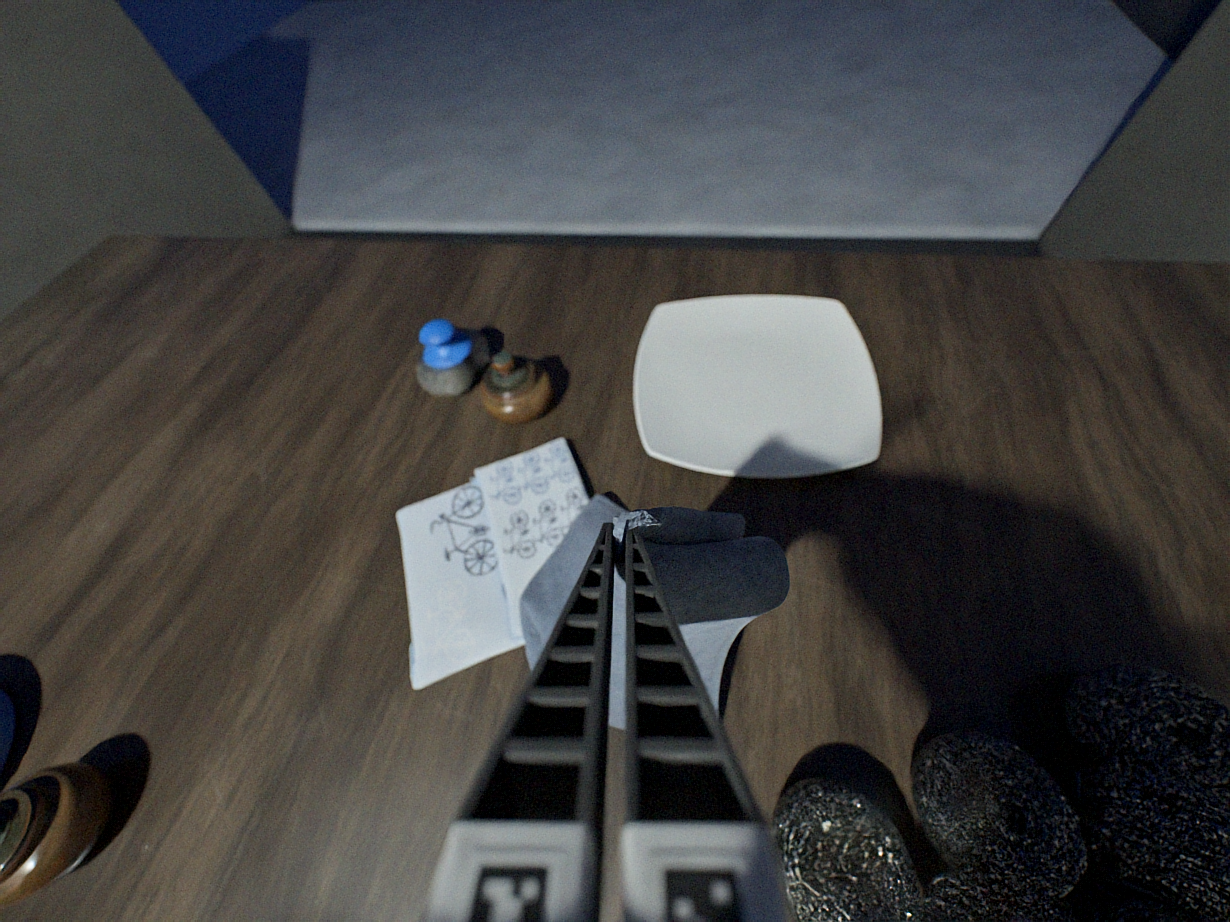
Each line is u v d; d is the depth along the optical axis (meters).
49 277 1.439
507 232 2.000
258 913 0.310
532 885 0.063
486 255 0.689
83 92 1.465
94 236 1.530
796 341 0.515
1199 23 3.547
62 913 0.323
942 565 0.376
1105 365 0.459
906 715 0.325
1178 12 3.683
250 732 0.371
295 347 0.627
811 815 0.266
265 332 0.653
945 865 0.283
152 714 0.388
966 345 0.493
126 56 1.556
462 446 0.501
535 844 0.067
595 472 0.463
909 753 0.314
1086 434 0.422
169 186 1.718
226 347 0.645
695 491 0.439
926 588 0.368
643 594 0.126
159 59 1.644
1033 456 0.417
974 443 0.431
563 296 0.616
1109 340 0.474
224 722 0.378
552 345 0.569
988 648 0.341
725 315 0.544
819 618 0.366
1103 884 0.263
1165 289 0.501
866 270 0.573
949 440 0.435
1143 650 0.329
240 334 0.657
